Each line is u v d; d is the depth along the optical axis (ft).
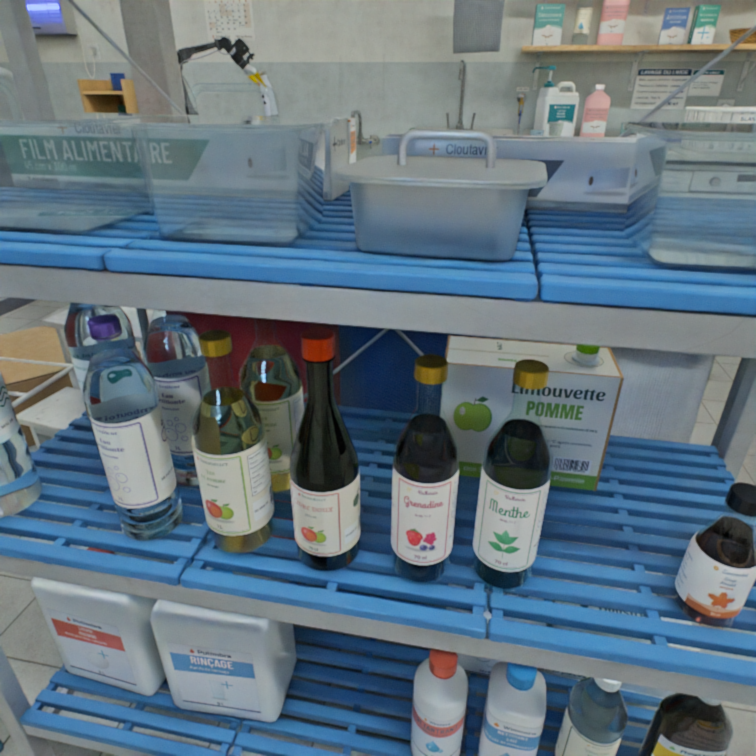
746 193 8.411
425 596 2.105
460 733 2.693
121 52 2.626
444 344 3.307
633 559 2.269
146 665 2.996
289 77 10.753
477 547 2.108
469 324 1.442
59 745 3.510
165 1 3.954
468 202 1.413
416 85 10.387
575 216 2.112
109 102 11.238
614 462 2.865
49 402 5.747
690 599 1.972
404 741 3.544
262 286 1.508
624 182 2.077
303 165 2.278
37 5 10.855
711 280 1.379
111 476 2.185
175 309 1.598
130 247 1.650
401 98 10.540
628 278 1.410
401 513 2.008
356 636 4.224
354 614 2.058
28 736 3.117
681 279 1.390
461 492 2.696
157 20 3.895
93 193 2.467
